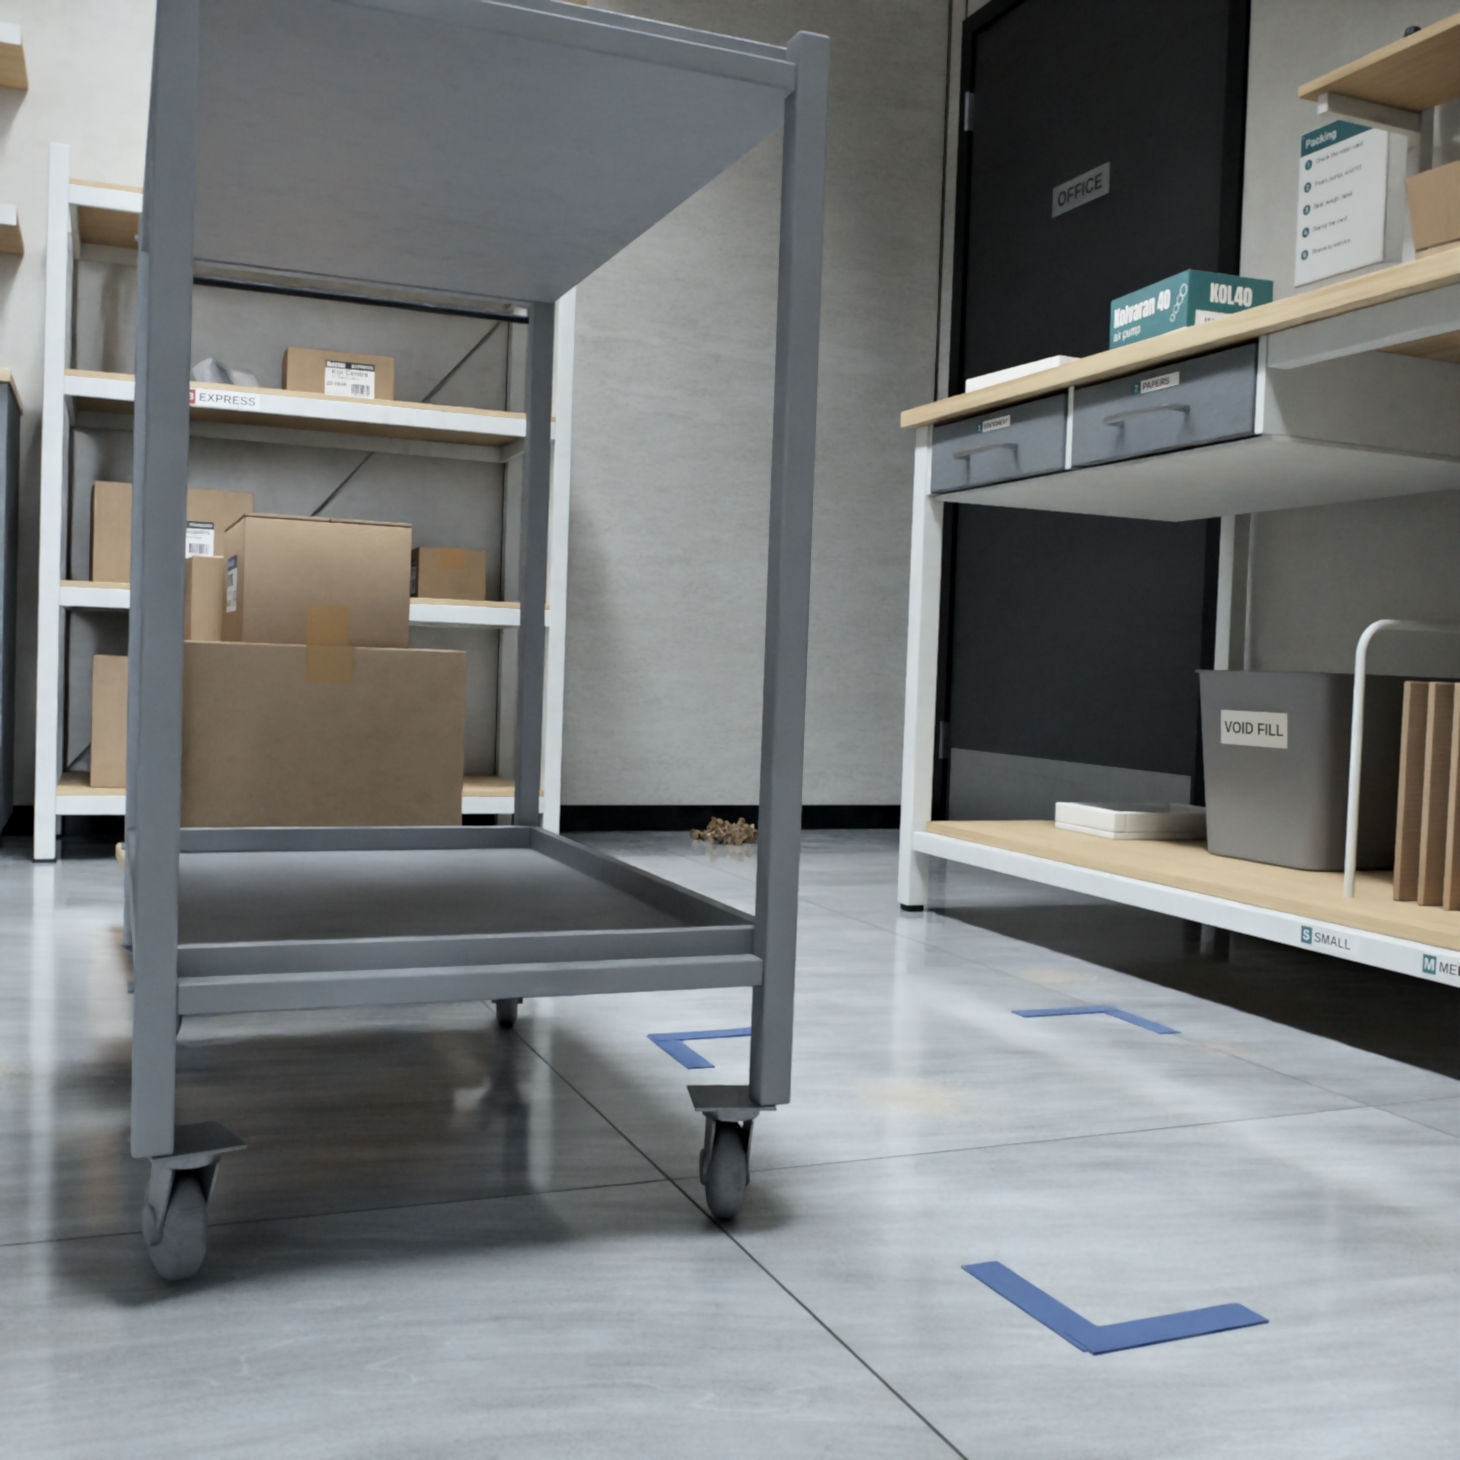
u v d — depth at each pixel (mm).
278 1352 888
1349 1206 1206
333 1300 963
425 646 3582
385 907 1289
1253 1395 876
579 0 1085
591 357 3702
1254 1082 1578
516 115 1135
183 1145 957
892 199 3995
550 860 1636
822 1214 1150
